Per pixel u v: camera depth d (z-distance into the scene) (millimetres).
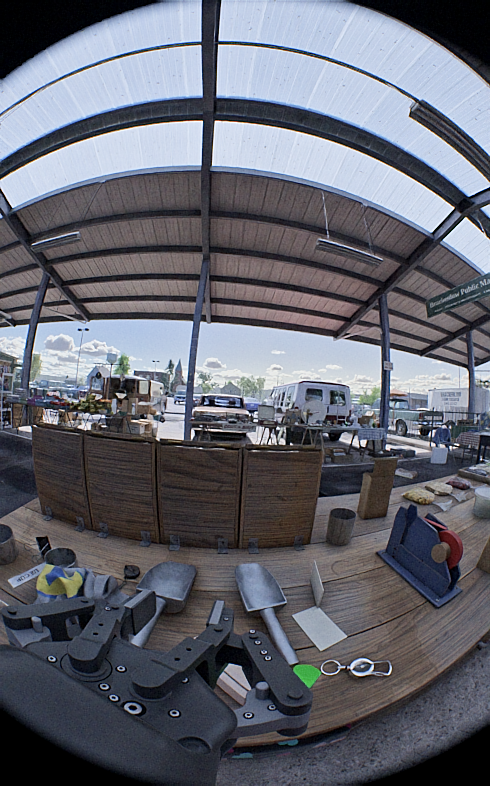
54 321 7027
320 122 1715
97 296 6332
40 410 4911
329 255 4917
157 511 426
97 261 4753
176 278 5750
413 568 294
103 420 7610
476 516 439
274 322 8362
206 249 4581
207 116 1549
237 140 2182
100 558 310
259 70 772
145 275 5614
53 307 6429
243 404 7332
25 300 5515
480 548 290
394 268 4890
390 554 372
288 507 463
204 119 1598
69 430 397
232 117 1666
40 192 2041
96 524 397
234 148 2346
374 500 579
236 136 2100
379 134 1607
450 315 5995
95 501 400
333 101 1204
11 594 114
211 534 437
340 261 5060
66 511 385
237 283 6018
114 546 363
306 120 1712
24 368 4141
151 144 2019
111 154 1978
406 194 2698
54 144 1173
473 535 353
